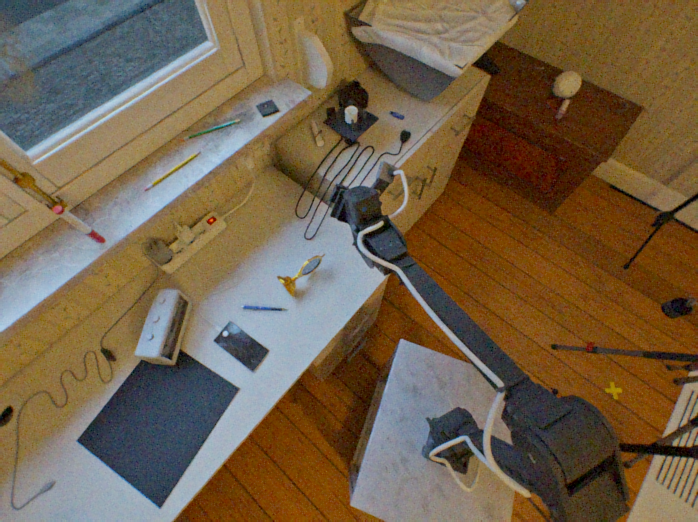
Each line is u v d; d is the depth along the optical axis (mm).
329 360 1343
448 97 1303
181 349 983
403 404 904
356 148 1198
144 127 875
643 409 1579
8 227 770
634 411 1575
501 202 2080
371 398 1611
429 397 910
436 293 541
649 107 1749
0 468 860
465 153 2121
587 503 378
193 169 908
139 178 897
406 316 1780
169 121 916
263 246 1125
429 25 1047
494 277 1869
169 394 928
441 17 1065
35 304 750
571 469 346
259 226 1158
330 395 1619
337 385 1638
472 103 1383
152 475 847
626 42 1634
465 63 962
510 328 1747
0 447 880
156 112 876
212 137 956
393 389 920
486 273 1880
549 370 1657
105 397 930
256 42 976
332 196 788
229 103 1014
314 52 1005
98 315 1029
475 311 1788
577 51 1786
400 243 621
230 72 972
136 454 867
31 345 944
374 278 1072
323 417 1578
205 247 1126
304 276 1077
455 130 1343
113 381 947
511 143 1861
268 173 1256
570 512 359
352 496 825
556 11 1729
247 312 1029
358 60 1307
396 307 1806
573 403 380
